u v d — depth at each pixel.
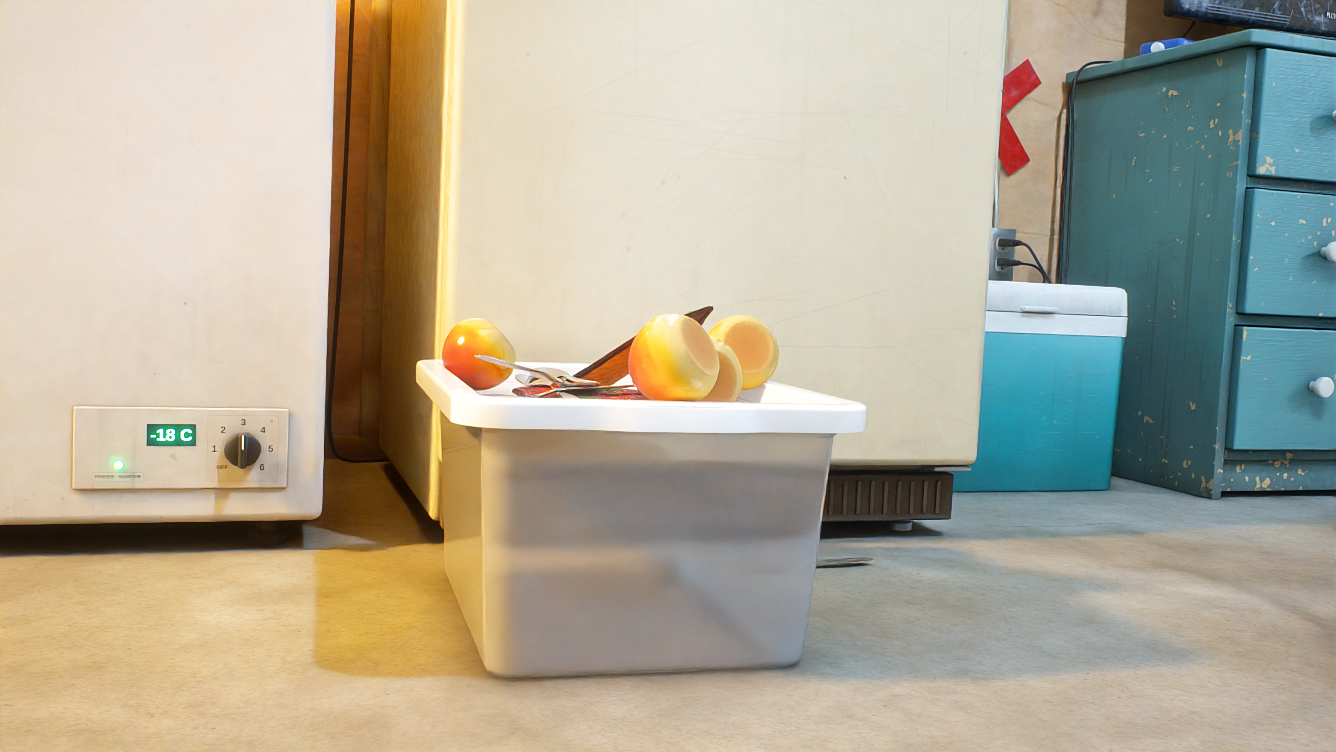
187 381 1.326
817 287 1.503
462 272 1.361
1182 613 1.292
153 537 1.420
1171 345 2.194
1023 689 1.011
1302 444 2.126
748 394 1.239
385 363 1.957
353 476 1.913
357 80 2.064
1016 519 1.811
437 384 1.051
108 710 0.866
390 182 1.947
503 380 1.234
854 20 1.490
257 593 1.196
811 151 1.486
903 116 1.522
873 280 1.528
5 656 0.972
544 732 0.863
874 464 1.556
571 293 1.403
